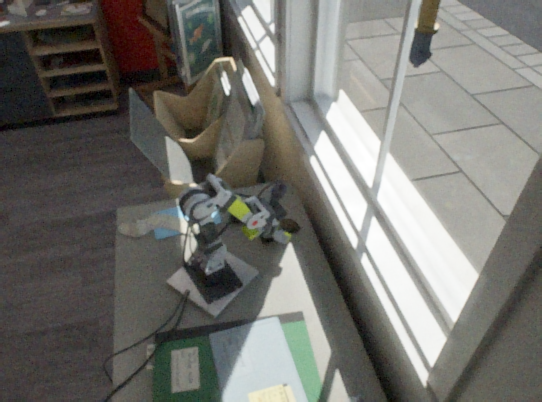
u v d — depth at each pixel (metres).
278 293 1.371
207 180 1.193
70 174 3.042
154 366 1.194
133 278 1.426
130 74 3.931
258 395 1.124
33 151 3.251
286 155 2.052
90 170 3.070
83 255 2.500
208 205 1.166
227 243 1.528
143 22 3.358
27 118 3.370
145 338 1.262
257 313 1.319
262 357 1.200
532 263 0.600
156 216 1.623
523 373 0.676
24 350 2.077
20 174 3.054
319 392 1.132
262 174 2.823
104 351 2.064
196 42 2.420
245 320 1.292
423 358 1.007
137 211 1.655
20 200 2.856
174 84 3.957
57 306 2.253
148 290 1.390
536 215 0.571
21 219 2.726
